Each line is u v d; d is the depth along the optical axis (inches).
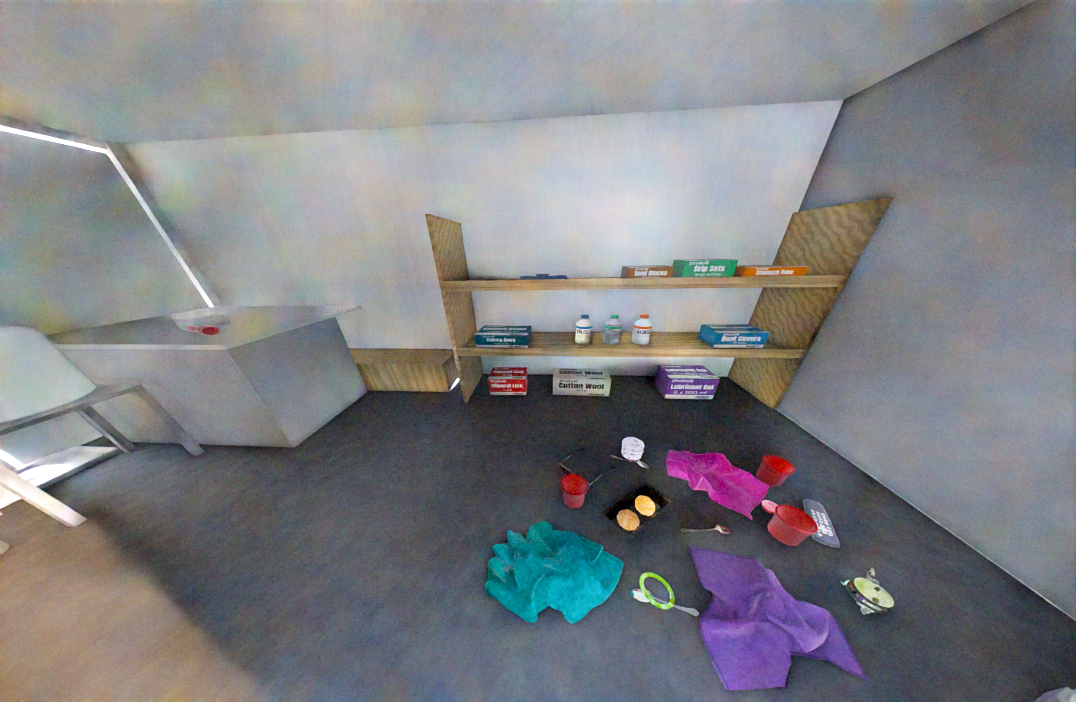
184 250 57.65
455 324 48.96
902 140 32.97
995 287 26.02
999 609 22.75
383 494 35.03
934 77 30.22
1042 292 23.53
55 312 43.12
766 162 43.95
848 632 21.61
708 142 43.20
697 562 26.57
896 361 33.48
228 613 23.64
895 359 33.58
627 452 38.78
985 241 26.63
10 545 29.76
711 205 47.47
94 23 24.09
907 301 32.46
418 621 22.84
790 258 47.51
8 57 27.83
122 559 28.11
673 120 42.16
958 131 28.42
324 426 49.30
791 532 26.95
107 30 24.86
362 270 57.80
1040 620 22.04
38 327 41.70
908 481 32.32
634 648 21.01
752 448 41.52
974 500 27.27
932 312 30.32
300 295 61.80
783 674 19.22
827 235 41.14
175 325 44.73
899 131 33.26
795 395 47.33
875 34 27.44
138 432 44.79
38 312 41.69
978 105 27.09
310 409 46.86
